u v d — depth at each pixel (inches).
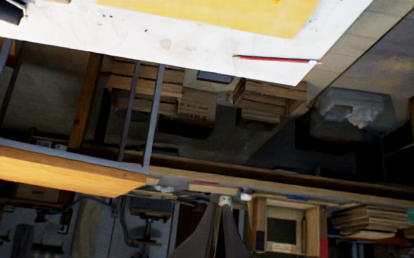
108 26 26.62
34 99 131.76
